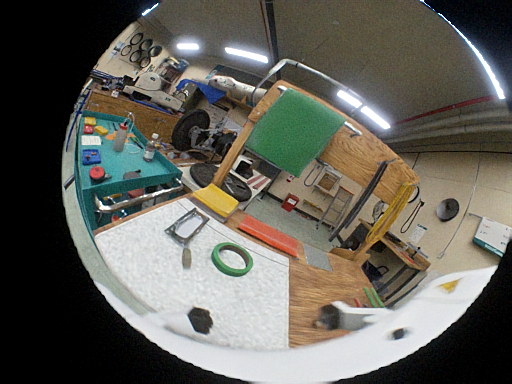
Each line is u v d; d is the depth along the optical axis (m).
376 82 1.820
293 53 2.127
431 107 1.351
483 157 0.588
